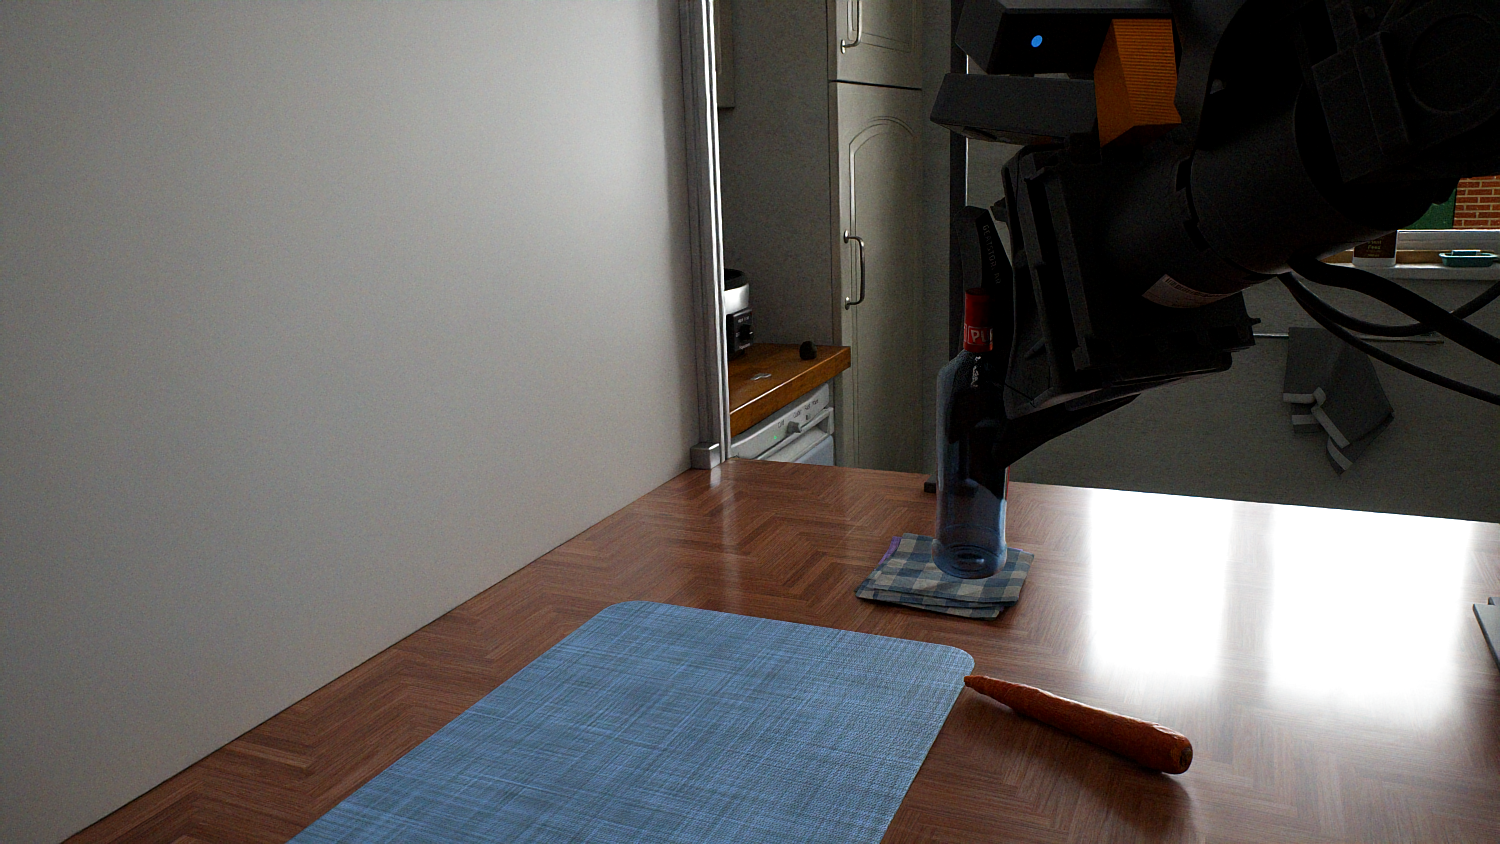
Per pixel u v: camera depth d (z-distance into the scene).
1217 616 0.914
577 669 0.859
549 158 1.077
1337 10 0.326
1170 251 0.398
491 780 0.711
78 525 0.662
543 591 1.019
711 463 1.382
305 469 0.820
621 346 1.222
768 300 2.207
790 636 0.903
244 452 0.769
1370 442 2.338
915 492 1.263
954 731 0.753
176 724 0.733
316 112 0.809
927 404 2.775
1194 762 0.705
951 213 1.201
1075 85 0.502
